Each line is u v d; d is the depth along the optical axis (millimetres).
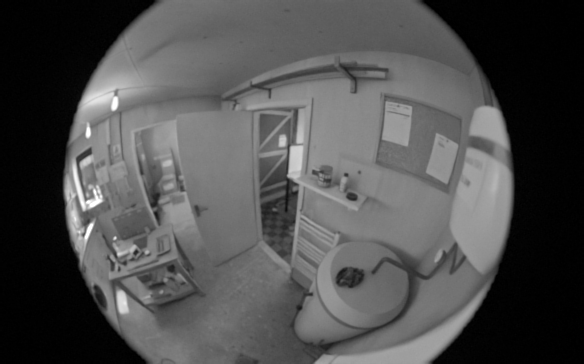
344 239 966
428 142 428
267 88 1087
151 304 637
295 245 1288
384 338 276
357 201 708
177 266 921
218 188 1452
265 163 3347
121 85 281
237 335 863
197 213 1329
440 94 283
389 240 699
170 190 3280
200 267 1623
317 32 411
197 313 968
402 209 615
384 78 486
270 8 234
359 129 703
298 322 850
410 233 587
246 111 1373
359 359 68
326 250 1128
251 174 1729
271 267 1854
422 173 490
